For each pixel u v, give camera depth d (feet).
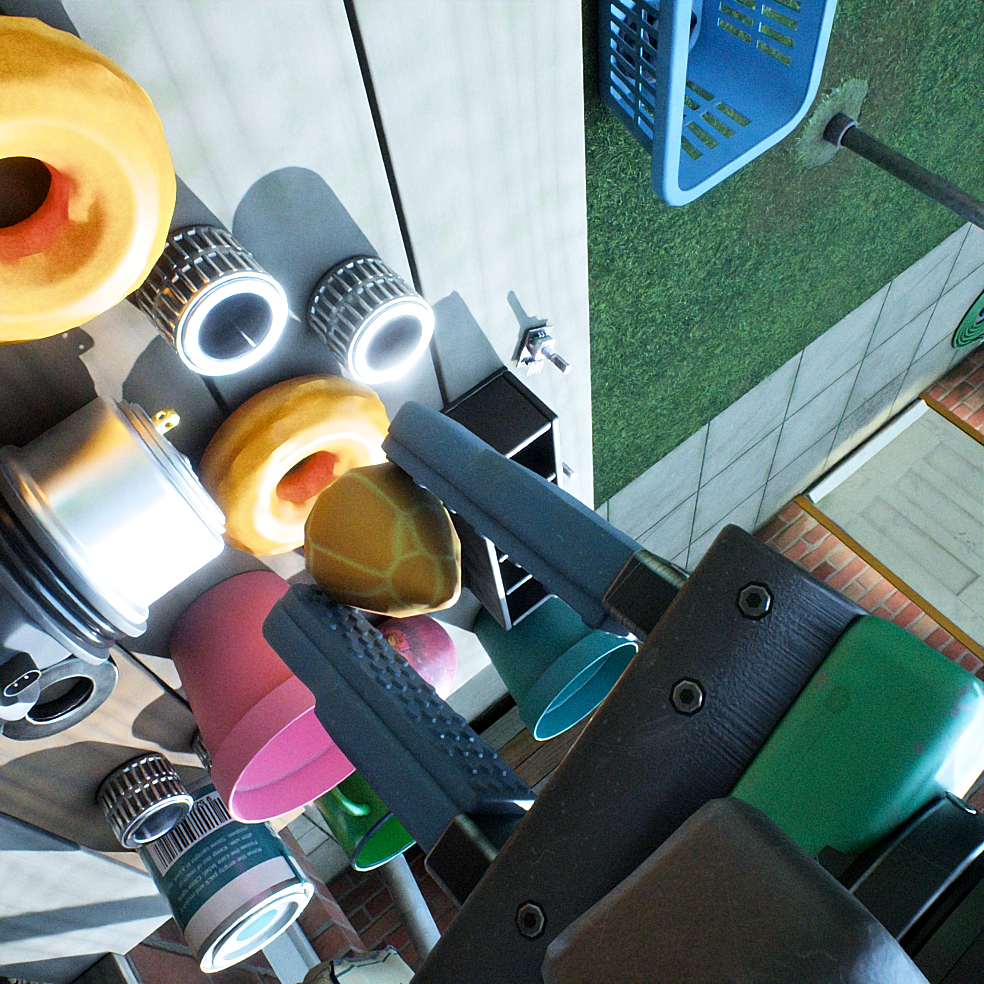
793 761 0.359
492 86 1.368
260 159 1.200
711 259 8.115
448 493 0.522
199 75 1.076
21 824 1.860
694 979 0.180
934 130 9.261
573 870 0.397
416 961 12.078
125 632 1.161
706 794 0.376
